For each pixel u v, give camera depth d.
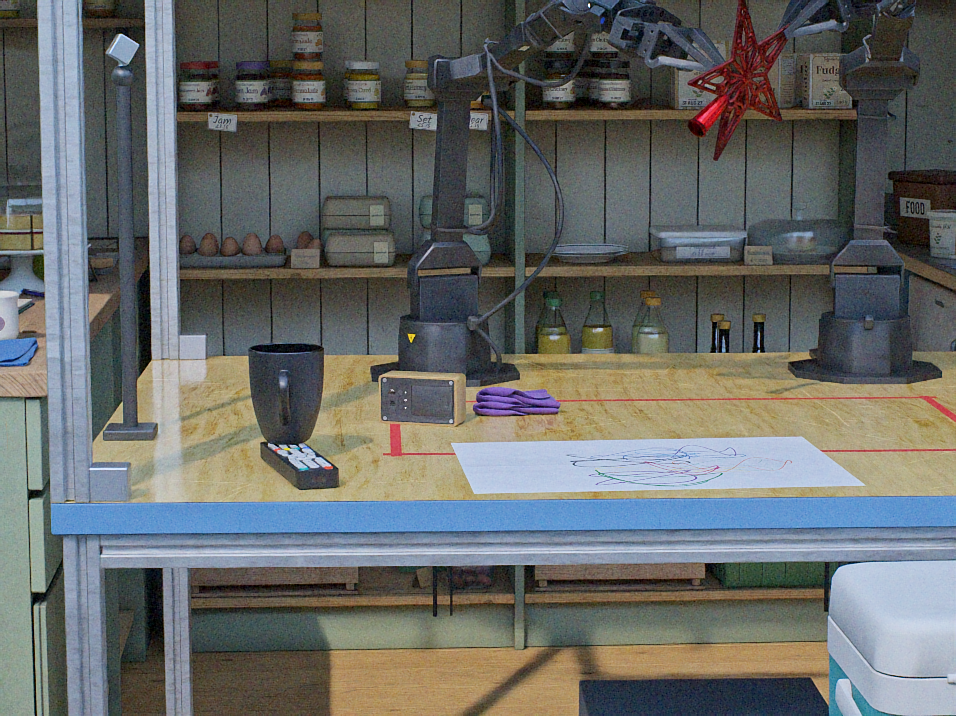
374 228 5.251
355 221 5.242
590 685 3.137
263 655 5.188
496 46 3.014
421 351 3.208
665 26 2.736
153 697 4.865
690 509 2.438
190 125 5.329
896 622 2.118
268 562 2.440
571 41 5.205
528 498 2.435
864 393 3.113
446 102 3.168
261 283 5.390
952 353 3.484
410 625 5.231
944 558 2.465
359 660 5.147
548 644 5.257
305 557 2.441
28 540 3.382
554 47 5.195
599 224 5.418
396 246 5.397
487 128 5.370
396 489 2.483
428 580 5.285
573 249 5.308
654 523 2.439
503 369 3.268
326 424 2.881
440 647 5.243
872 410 2.978
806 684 3.139
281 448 2.608
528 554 2.449
